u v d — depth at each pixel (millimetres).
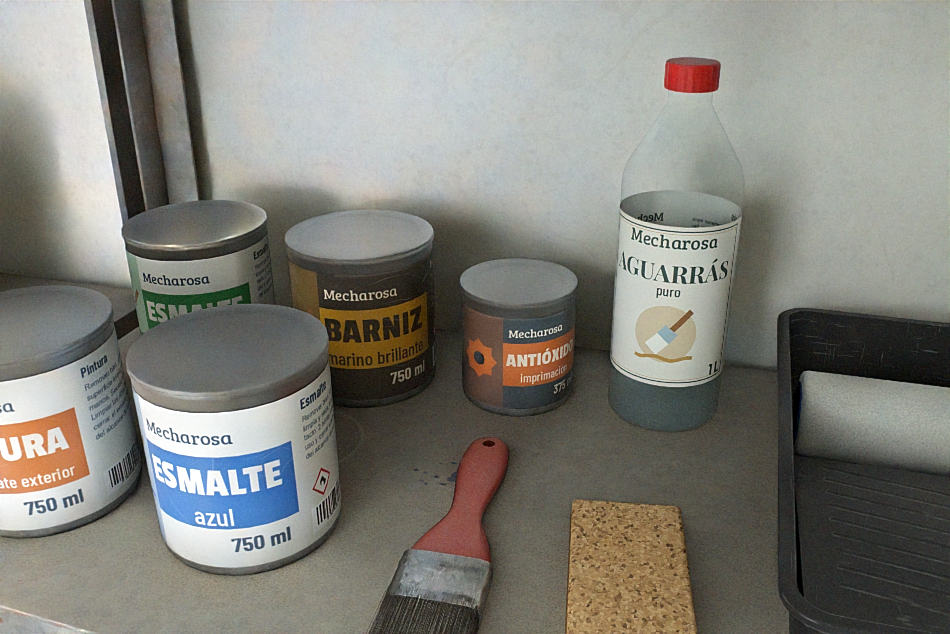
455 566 477
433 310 676
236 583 489
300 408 472
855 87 621
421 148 740
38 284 885
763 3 617
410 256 626
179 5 752
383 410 657
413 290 639
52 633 467
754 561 502
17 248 922
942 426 536
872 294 677
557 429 631
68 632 462
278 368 468
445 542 497
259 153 788
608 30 656
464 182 741
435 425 638
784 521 432
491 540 521
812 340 661
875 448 549
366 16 707
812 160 650
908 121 620
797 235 676
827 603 399
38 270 925
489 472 559
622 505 504
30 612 468
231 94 772
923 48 598
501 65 691
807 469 529
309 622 462
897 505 486
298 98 755
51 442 503
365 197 774
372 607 472
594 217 719
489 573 476
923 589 410
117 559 507
